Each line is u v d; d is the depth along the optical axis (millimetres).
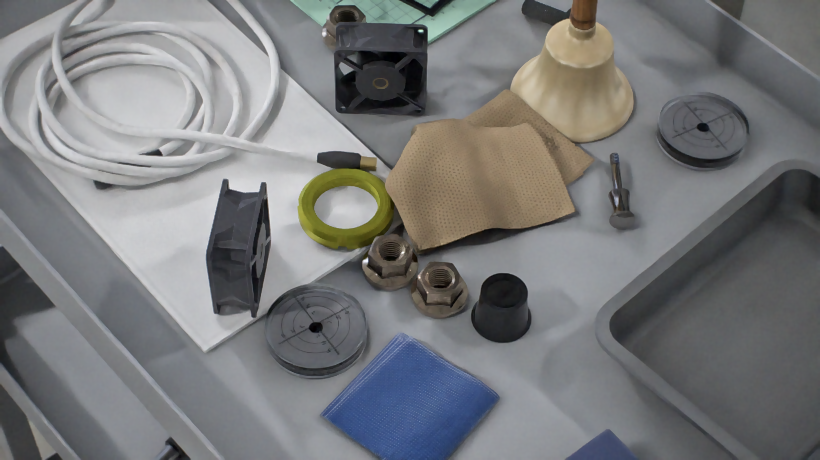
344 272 884
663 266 855
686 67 997
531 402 830
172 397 827
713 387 838
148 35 1000
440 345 853
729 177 937
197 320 856
